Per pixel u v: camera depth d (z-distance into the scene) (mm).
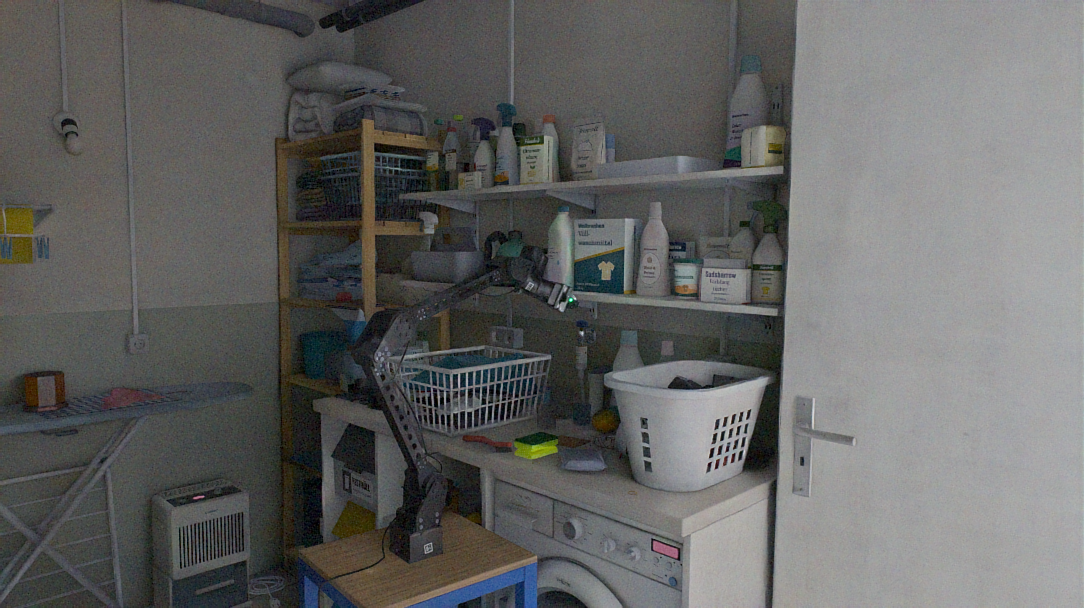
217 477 3063
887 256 1468
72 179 2628
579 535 1705
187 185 2902
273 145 3134
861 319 1509
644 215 2246
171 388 2802
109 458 2519
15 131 2502
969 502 1391
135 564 2862
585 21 2373
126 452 2813
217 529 2775
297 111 3072
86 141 2650
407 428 1635
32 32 2516
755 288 1788
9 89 2482
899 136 1440
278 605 2884
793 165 1590
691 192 2122
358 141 2863
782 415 1639
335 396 2554
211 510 2744
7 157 2491
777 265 1759
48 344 2611
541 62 2523
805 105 1565
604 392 2373
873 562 1520
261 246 3127
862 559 1535
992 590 1373
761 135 1678
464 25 2804
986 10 1328
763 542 1697
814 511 1601
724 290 1800
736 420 1667
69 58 2596
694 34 2088
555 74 2480
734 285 1779
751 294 1796
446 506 2349
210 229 2975
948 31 1371
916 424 1448
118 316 2762
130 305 2788
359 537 1783
